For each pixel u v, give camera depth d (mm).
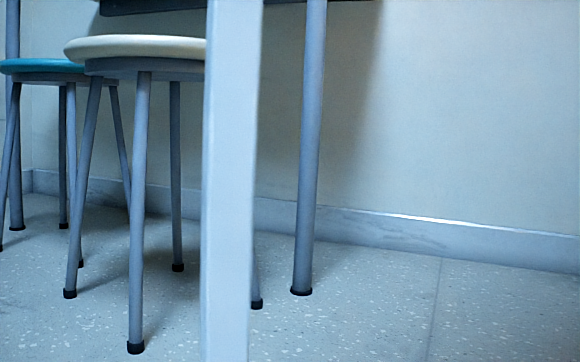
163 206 1480
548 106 1023
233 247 243
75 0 1539
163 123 1453
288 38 1255
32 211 1431
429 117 1138
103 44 591
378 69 1171
